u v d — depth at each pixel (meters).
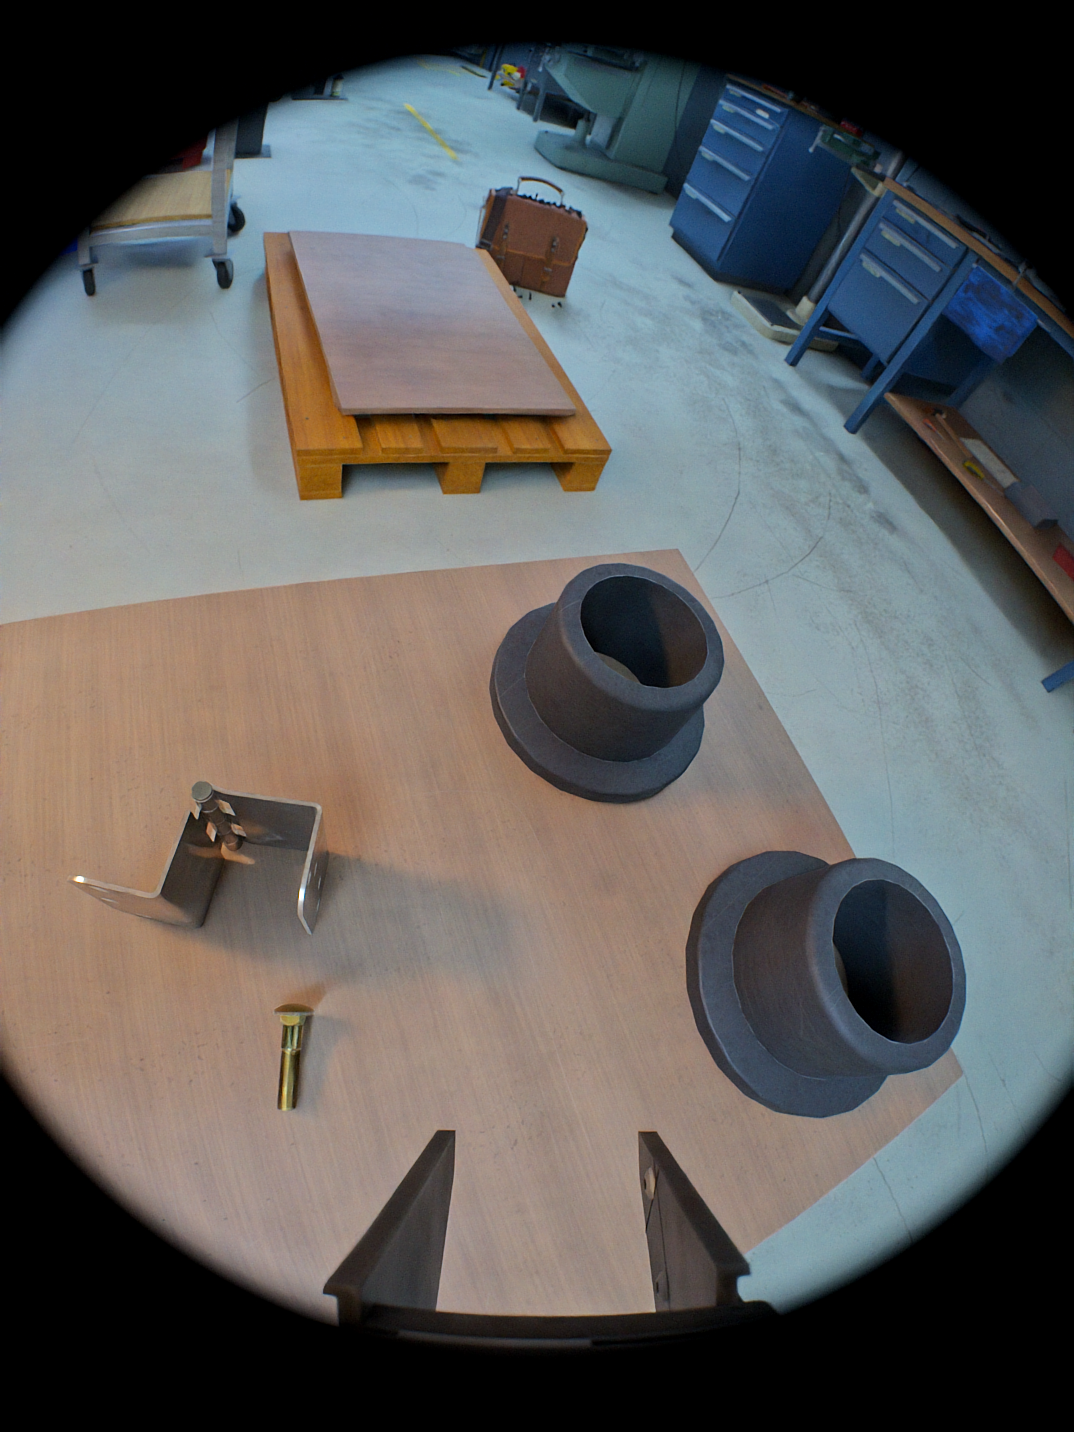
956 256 1.729
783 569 1.684
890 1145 0.920
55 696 0.361
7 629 0.372
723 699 0.529
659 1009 0.372
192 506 1.205
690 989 0.379
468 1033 0.335
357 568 1.244
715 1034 0.356
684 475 1.789
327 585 0.470
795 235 2.781
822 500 1.972
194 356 1.464
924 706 1.559
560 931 0.381
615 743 0.411
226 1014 0.303
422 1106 0.308
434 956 0.352
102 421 1.258
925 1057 0.299
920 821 1.335
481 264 1.817
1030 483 2.235
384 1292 0.064
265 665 0.418
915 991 0.354
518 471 1.567
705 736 0.501
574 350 2.022
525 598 0.524
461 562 1.337
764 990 0.346
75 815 0.329
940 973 0.342
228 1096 0.283
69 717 0.357
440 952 0.354
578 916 0.390
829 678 1.496
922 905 0.354
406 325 1.450
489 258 1.944
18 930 0.288
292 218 2.057
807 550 1.776
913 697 1.564
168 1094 0.274
